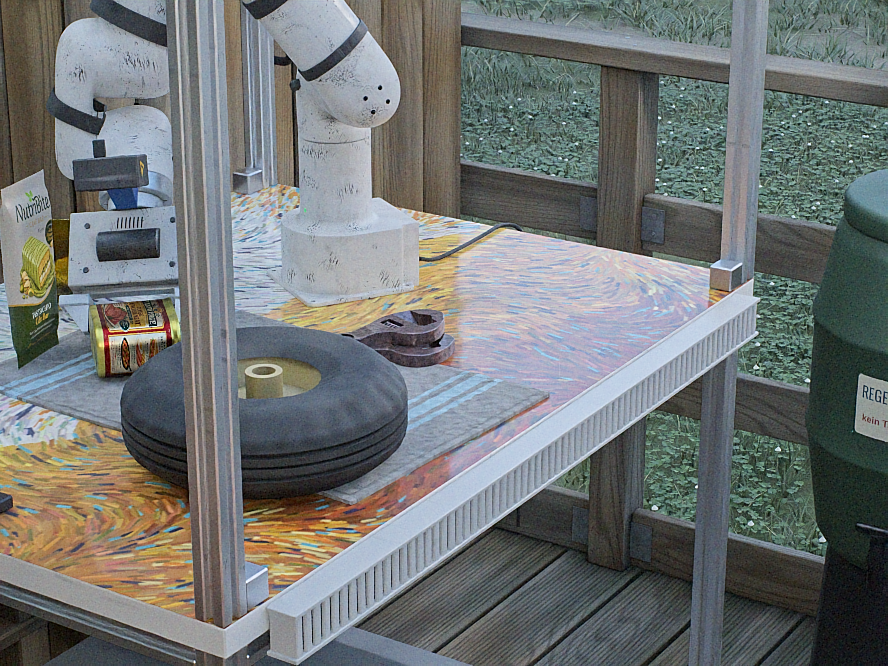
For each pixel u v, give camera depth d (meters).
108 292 2.130
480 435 1.937
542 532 3.578
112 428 1.949
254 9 2.060
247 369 1.868
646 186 3.268
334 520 1.769
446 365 2.101
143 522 1.765
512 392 2.025
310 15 2.070
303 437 1.761
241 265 2.391
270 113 2.650
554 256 2.420
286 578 1.670
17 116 2.631
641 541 3.465
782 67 3.046
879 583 2.750
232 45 2.808
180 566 1.689
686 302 2.274
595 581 3.452
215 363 1.516
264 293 2.302
